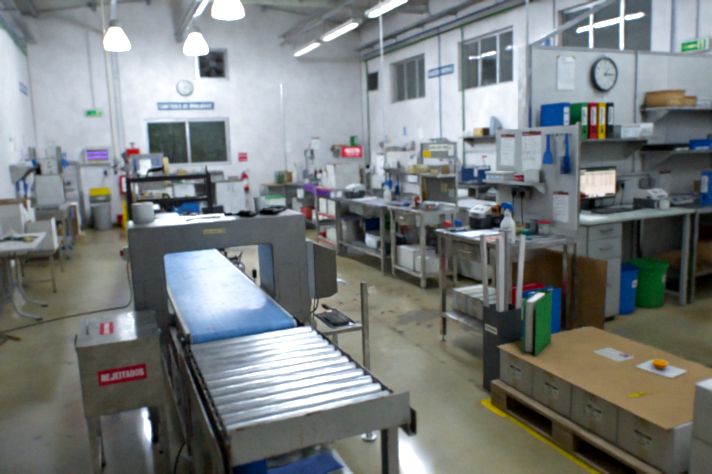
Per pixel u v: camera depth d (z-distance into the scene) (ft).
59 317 18.568
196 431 7.924
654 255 18.635
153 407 10.252
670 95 17.579
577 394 9.361
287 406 6.186
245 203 45.328
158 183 37.077
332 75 46.835
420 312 17.676
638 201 17.698
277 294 10.873
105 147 40.781
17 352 15.327
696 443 7.341
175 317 9.922
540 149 13.573
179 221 10.386
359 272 23.563
